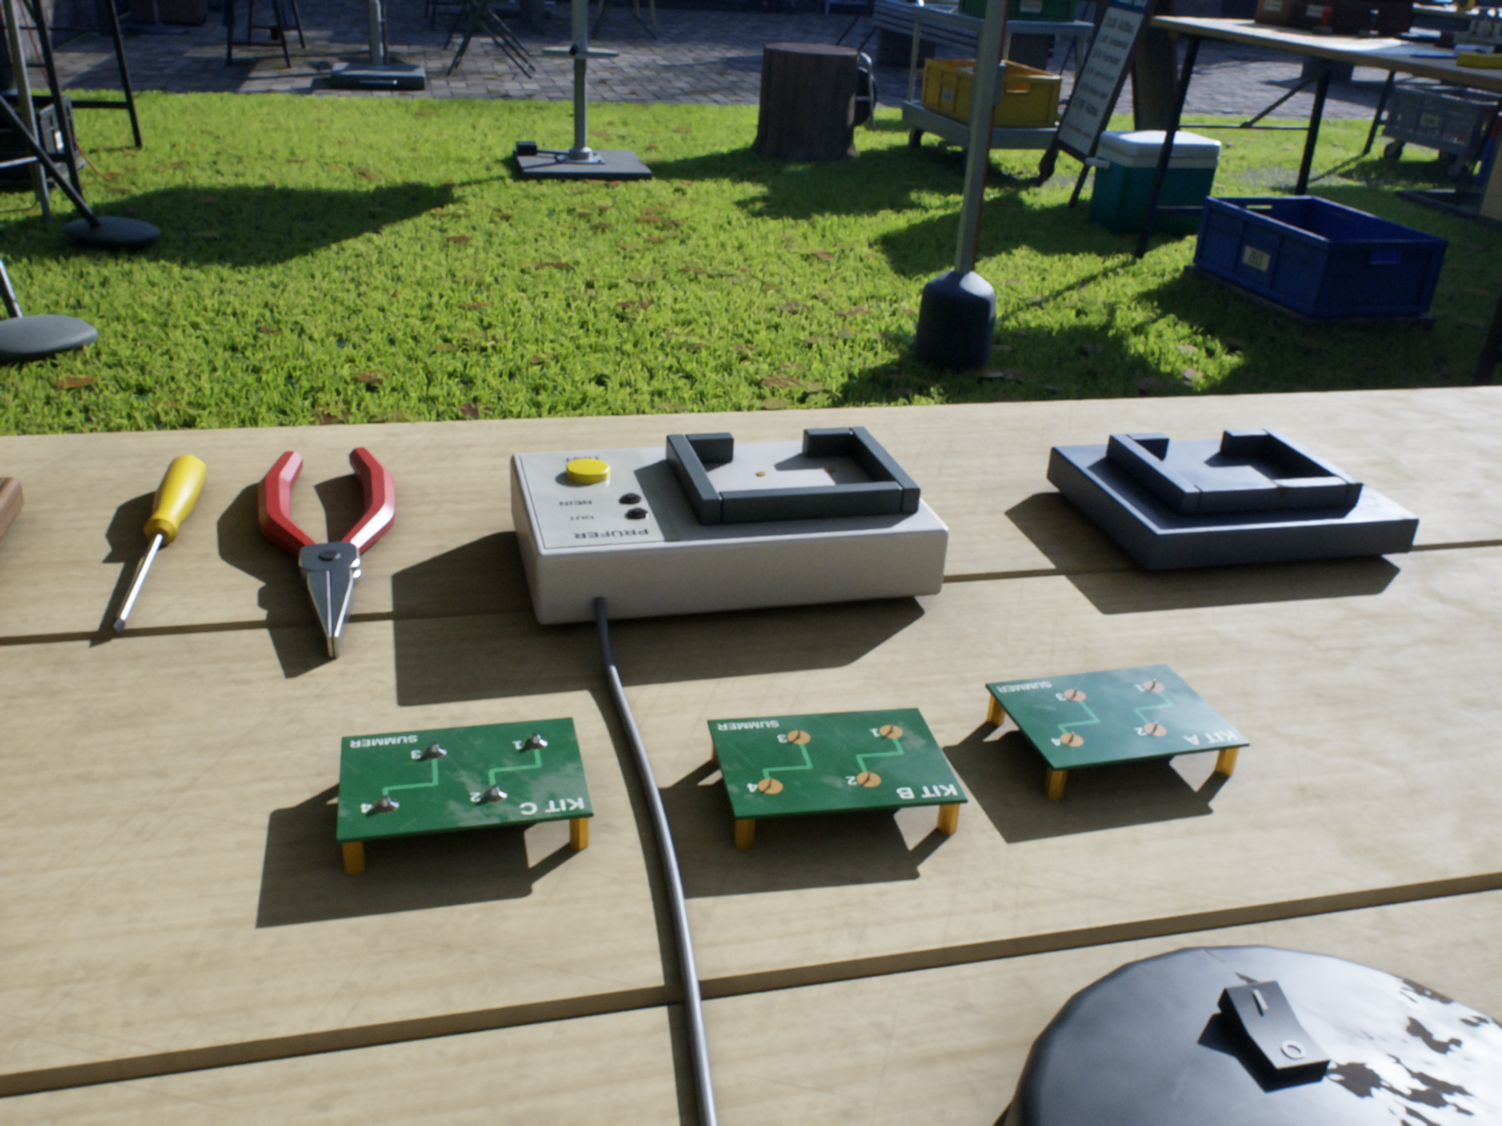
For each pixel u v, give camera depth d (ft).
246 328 10.546
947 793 1.278
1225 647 1.661
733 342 10.780
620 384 9.921
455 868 1.209
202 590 1.653
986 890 1.221
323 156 17.149
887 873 1.235
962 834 1.294
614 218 14.852
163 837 1.226
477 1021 1.055
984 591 1.764
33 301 10.814
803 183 17.174
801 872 1.230
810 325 11.638
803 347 10.664
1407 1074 0.942
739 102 24.540
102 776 1.304
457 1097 0.980
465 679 1.499
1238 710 1.528
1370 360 11.321
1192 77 33.355
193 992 1.059
